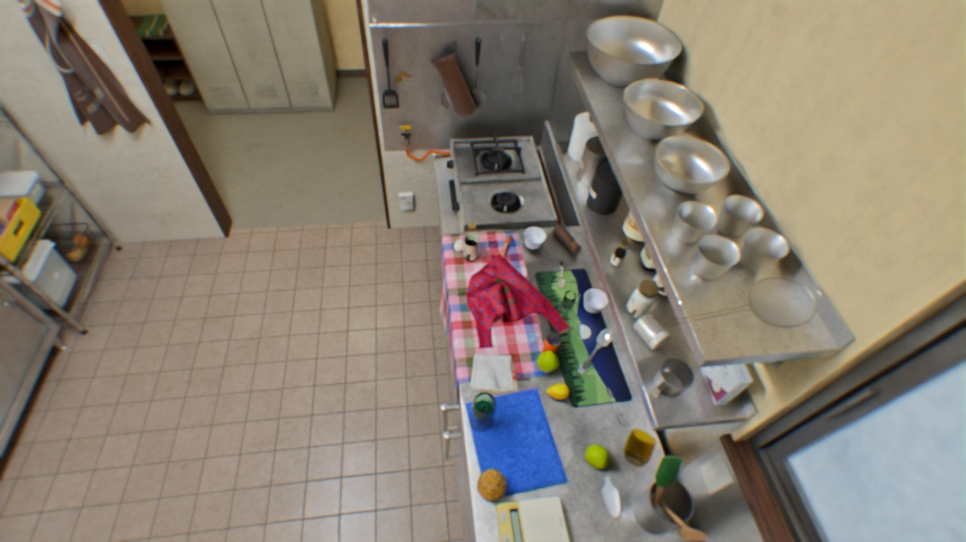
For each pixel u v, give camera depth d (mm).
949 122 664
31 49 2004
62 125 2278
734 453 1154
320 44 3371
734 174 1094
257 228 3021
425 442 2275
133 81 2153
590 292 1786
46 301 2291
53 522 2012
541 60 2296
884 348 809
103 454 2179
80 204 2574
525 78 2360
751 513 1097
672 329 1236
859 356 834
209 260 2854
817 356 865
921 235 709
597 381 1627
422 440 2280
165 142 2409
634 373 1178
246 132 3575
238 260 2864
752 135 1040
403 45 2162
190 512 2055
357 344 2567
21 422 2248
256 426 2283
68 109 2220
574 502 1399
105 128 2253
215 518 2046
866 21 772
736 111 1086
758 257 909
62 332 2530
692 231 945
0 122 2234
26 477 2110
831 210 857
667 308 1275
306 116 3725
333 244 2972
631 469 1462
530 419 1536
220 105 3607
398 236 3037
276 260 2878
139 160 2473
